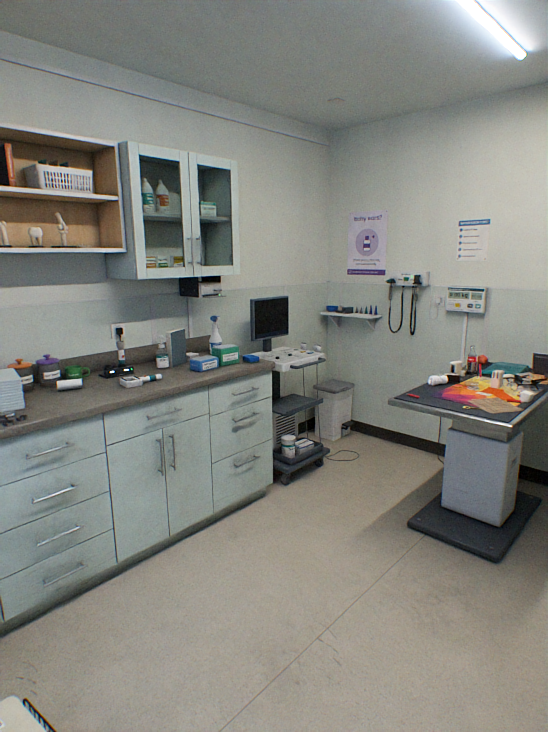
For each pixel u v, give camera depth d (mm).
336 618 2033
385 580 2267
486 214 3135
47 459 1928
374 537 2611
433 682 1725
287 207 3592
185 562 2415
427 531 2603
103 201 2398
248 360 2793
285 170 3517
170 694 1689
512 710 1617
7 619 1905
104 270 2596
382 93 2950
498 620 2013
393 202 3568
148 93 2615
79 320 2533
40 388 2303
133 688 1714
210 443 2586
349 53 2357
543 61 2481
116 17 1979
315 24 2057
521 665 1793
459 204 3242
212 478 2631
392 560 2414
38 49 2199
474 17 2010
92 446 2067
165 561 2424
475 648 1872
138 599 2158
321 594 2178
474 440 2609
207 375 2521
